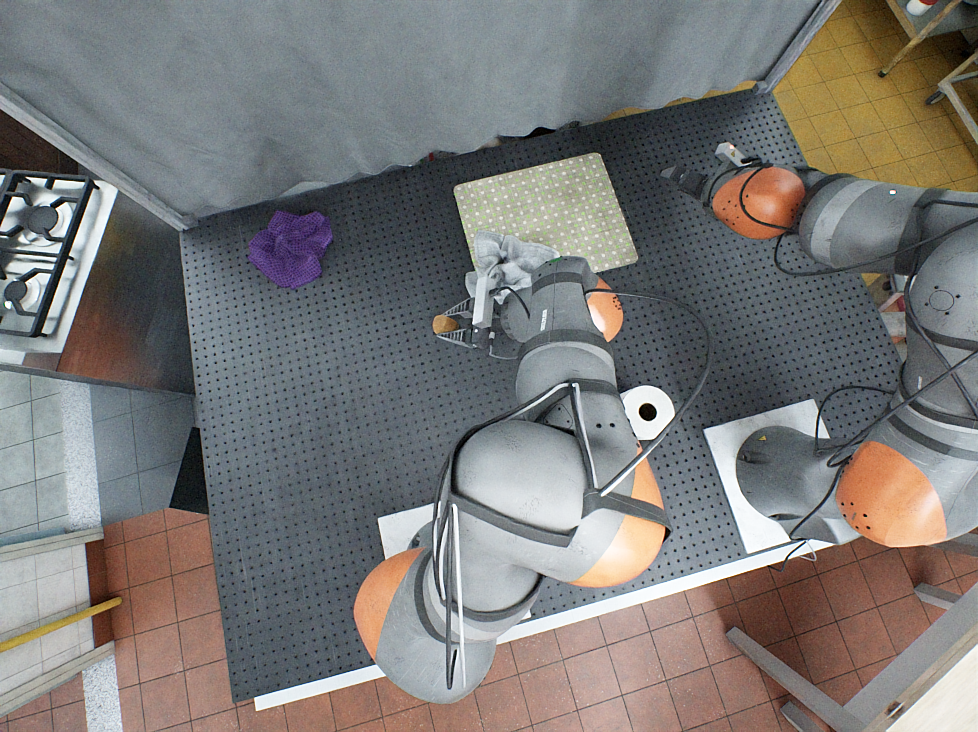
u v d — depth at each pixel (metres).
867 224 0.588
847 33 2.479
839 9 2.519
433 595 0.514
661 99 1.282
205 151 1.054
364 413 1.123
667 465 1.093
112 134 0.958
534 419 0.515
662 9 1.007
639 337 1.159
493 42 0.989
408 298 1.191
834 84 2.401
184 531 1.917
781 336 1.156
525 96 1.150
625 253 1.212
